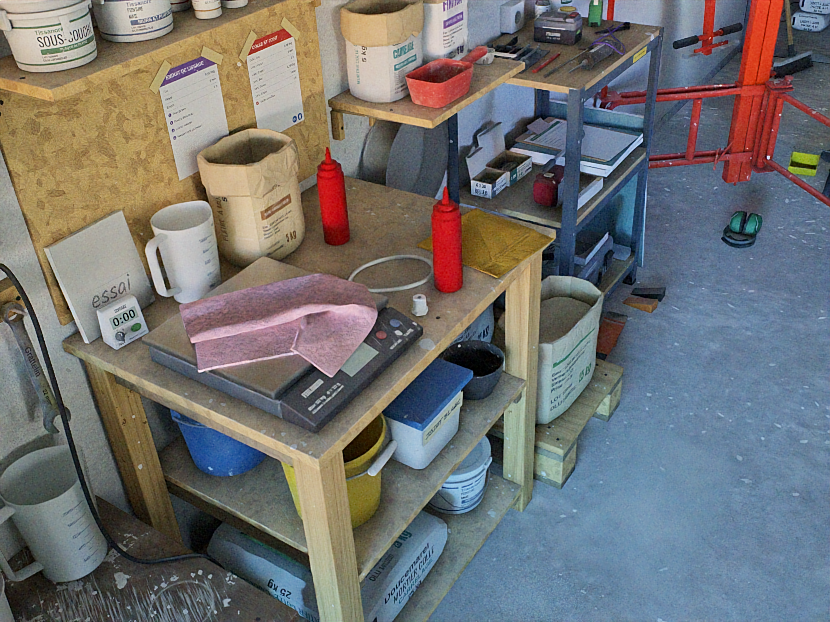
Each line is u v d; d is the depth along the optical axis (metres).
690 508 2.209
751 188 3.661
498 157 2.714
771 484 2.265
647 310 2.936
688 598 1.986
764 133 3.406
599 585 2.027
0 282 1.417
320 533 1.420
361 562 1.565
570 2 2.647
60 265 1.478
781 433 2.422
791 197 3.578
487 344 1.957
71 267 1.495
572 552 2.111
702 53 3.458
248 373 1.353
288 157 1.675
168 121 1.611
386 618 1.808
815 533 2.125
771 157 3.415
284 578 1.832
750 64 3.280
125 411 1.638
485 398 1.928
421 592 1.913
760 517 2.175
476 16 2.468
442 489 2.045
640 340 2.811
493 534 2.169
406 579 1.843
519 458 2.122
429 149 2.401
